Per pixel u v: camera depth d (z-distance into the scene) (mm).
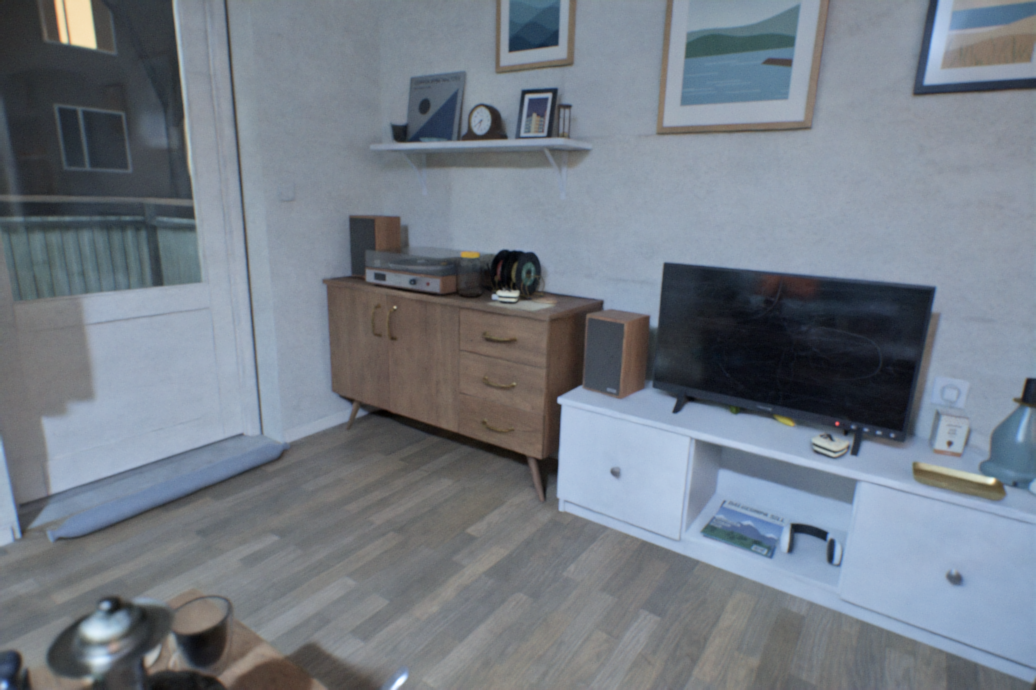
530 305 2092
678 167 2050
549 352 2022
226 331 2574
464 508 2142
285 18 2332
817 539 1874
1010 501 1389
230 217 2466
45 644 1449
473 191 2578
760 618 1620
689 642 1523
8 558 1776
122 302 2216
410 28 2610
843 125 1748
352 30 2597
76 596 1621
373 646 1476
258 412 2709
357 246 2628
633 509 1944
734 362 1825
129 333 2264
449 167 2630
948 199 1639
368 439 2716
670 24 1954
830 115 1763
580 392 2077
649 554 1898
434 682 1373
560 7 2170
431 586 1709
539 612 1616
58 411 2112
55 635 1479
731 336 1816
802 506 1990
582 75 2189
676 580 1772
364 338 2534
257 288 2531
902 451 1657
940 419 1627
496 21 2329
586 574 1787
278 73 2346
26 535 1894
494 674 1401
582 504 2059
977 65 1541
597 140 2203
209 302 2491
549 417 2098
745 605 1671
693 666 1445
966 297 1657
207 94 2346
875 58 1674
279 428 2639
